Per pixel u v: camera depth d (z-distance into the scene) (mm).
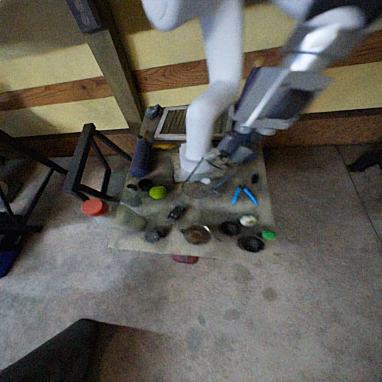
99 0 585
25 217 1408
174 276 1135
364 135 1231
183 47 771
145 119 772
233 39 267
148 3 201
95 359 1005
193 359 920
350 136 1253
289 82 179
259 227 453
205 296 1047
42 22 721
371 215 1079
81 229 1453
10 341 1142
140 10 658
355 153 1296
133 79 943
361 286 928
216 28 261
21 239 1522
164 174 601
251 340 911
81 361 904
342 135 1250
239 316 969
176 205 533
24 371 644
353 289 928
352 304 901
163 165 621
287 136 1309
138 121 1152
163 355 953
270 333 910
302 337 879
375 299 893
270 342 893
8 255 1388
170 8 197
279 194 1260
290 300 958
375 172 1200
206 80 914
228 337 935
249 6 623
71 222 1508
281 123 234
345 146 1340
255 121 223
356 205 1124
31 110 1255
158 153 655
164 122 713
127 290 1151
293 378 818
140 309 1082
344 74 830
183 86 960
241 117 237
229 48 279
